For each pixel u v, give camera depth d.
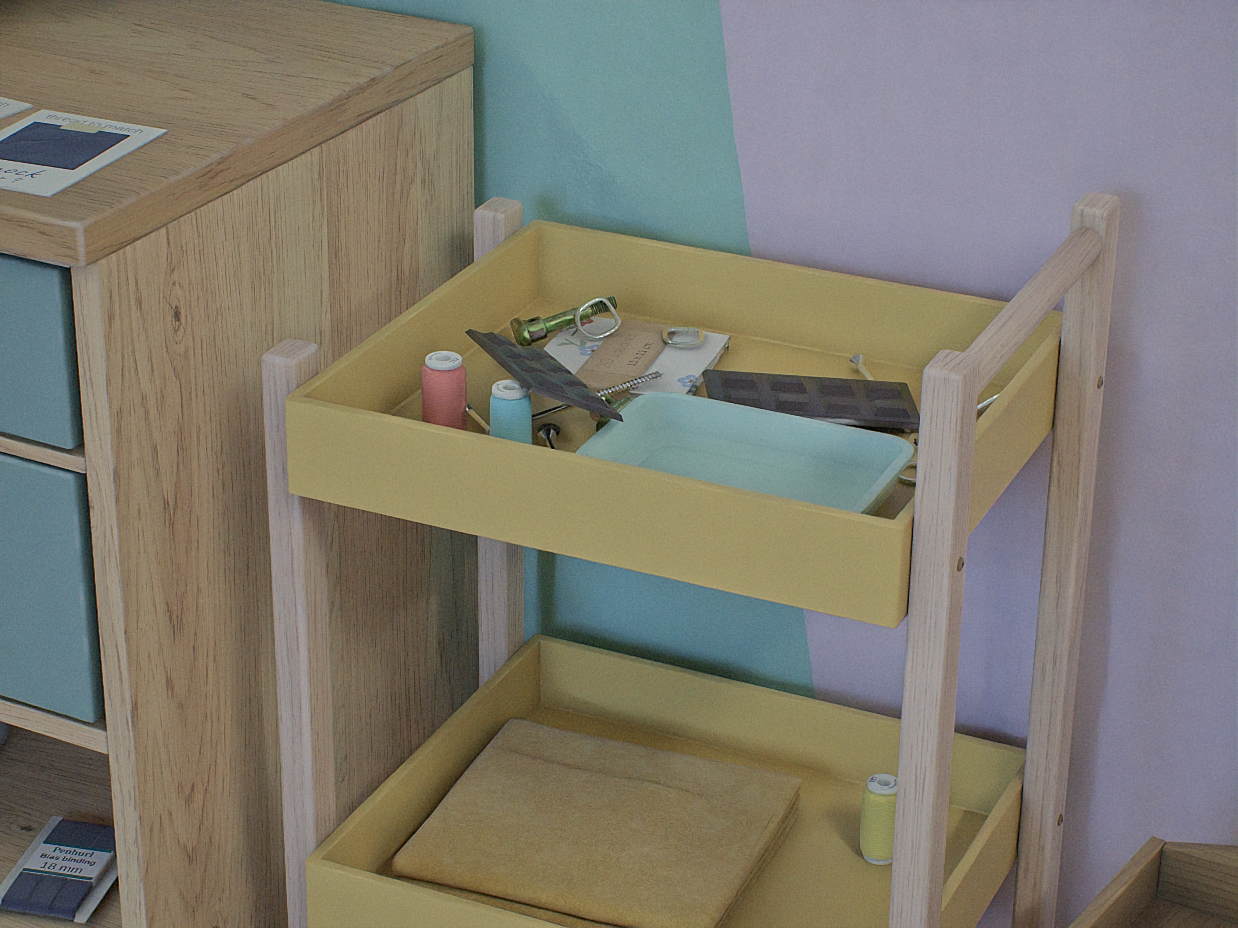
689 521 1.564
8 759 2.153
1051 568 1.806
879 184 1.840
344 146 1.806
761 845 1.863
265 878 1.913
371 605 1.964
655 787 1.915
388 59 1.849
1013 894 2.005
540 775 1.929
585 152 1.937
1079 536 1.792
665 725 2.033
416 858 1.840
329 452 1.652
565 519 1.599
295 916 1.831
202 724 1.800
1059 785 1.877
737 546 1.557
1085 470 1.772
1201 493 1.815
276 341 1.783
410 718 2.051
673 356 1.823
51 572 1.707
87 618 1.712
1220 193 1.732
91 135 1.699
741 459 1.700
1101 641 1.892
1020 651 1.925
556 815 1.884
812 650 2.006
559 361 1.814
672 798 1.904
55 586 1.710
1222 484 1.806
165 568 1.725
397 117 1.857
